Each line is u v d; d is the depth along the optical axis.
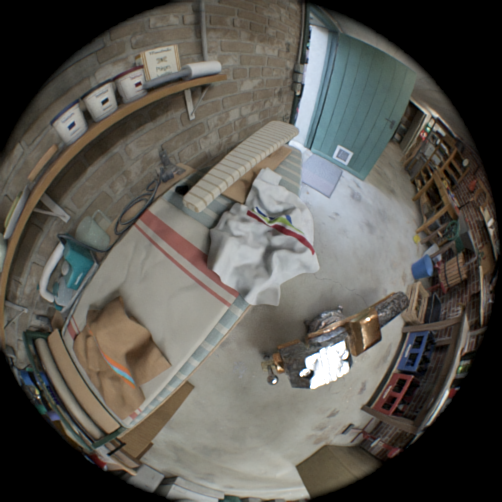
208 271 0.316
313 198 1.544
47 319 0.259
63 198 0.240
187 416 0.756
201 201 0.273
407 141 2.310
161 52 0.128
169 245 0.340
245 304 0.298
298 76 0.572
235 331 1.070
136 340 0.252
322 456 0.371
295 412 0.770
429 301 0.834
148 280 0.306
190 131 0.494
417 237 1.329
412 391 0.371
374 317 0.658
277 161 0.441
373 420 0.529
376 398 0.677
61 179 0.206
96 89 0.090
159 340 0.261
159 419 0.381
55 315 0.281
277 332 1.061
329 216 1.455
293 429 0.685
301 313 1.110
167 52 0.138
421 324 0.769
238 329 1.076
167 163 0.512
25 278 0.156
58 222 0.254
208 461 0.486
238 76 0.410
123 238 0.351
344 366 0.491
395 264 1.236
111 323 0.224
